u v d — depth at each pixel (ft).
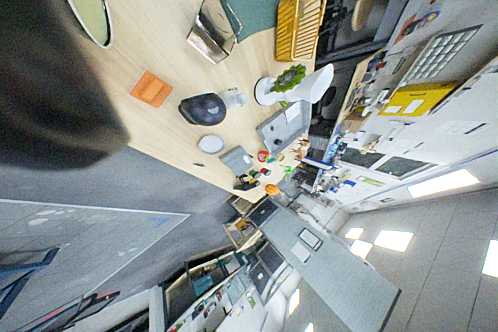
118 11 0.588
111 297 2.520
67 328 4.775
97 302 2.351
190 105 0.697
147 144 0.981
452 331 3.609
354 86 4.018
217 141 1.370
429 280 4.979
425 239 6.426
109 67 0.662
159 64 0.773
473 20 2.942
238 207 7.067
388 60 4.279
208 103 0.706
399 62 4.161
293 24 0.947
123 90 0.740
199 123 0.821
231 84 1.133
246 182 1.962
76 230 3.192
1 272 2.368
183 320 6.867
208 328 7.738
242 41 0.991
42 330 4.303
